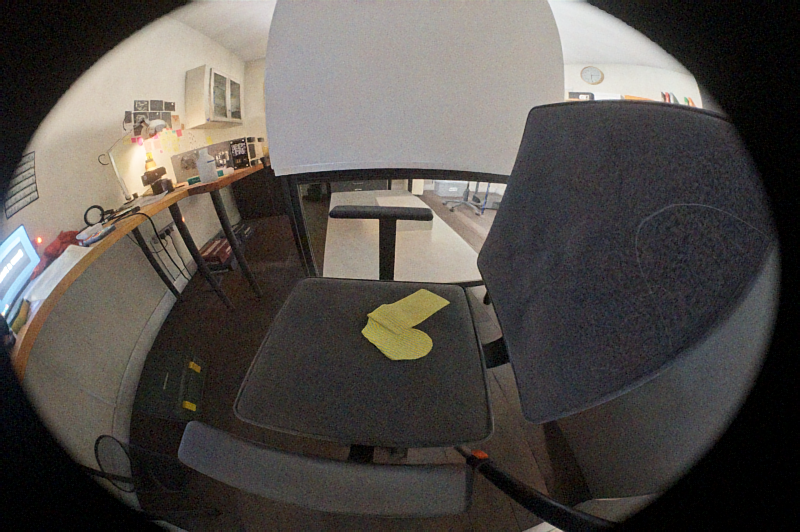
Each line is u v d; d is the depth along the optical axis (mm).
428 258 1090
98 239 271
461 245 1211
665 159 66
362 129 462
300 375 349
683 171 53
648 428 181
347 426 276
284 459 100
